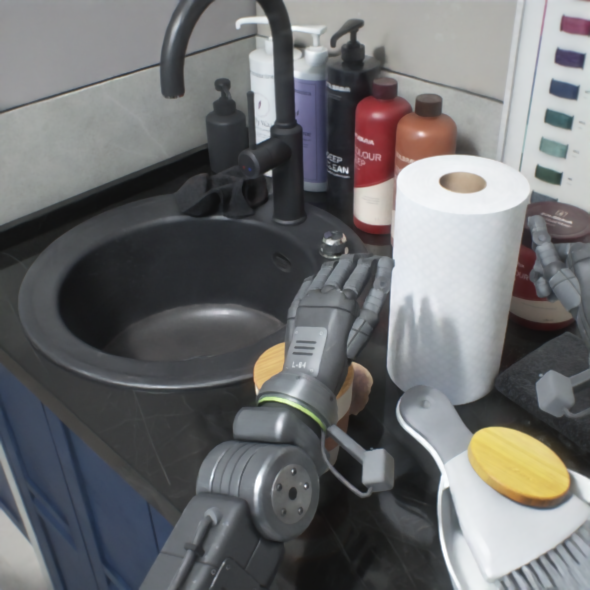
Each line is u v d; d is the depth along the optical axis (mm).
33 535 1490
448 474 655
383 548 648
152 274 1171
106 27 1079
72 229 1108
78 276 1053
